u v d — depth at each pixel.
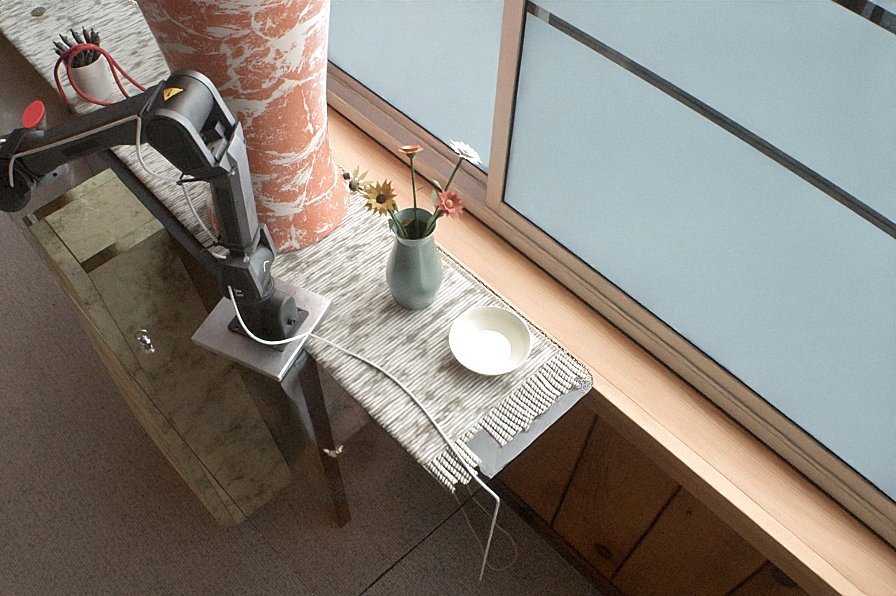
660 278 1.131
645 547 1.437
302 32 0.974
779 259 0.936
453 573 1.730
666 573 1.434
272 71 0.992
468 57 1.225
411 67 1.360
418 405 1.117
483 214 1.373
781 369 1.044
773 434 1.117
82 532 1.758
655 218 1.065
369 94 1.515
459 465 1.064
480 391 1.132
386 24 1.340
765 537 1.069
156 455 1.881
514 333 1.178
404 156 1.463
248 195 0.952
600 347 1.237
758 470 1.115
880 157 0.753
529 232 1.312
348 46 1.477
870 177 0.775
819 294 0.918
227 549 1.748
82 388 1.985
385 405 1.116
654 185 1.029
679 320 1.153
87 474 1.844
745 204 0.928
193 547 1.748
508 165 1.253
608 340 1.245
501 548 1.766
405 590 1.705
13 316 2.114
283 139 1.111
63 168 1.106
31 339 2.070
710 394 1.177
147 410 1.493
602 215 1.148
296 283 1.241
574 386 1.143
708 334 1.120
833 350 0.951
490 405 1.119
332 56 1.545
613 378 1.203
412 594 1.700
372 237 1.301
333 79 1.571
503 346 1.173
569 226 1.225
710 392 1.174
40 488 1.818
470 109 1.303
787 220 0.893
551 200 1.221
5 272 2.206
